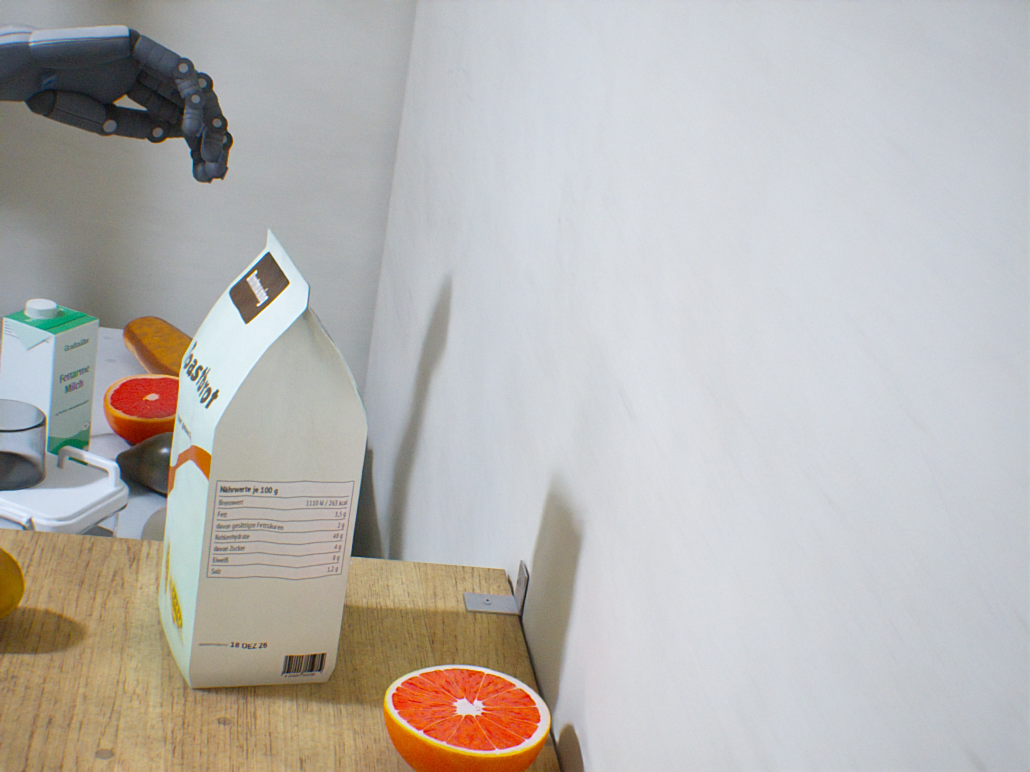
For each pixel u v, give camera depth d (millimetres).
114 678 1123
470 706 1068
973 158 608
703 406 893
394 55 2378
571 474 1173
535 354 1332
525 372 1364
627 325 1063
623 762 978
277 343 1055
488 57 1698
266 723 1103
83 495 1504
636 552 993
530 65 1470
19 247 2409
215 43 2341
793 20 812
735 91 891
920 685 610
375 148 2422
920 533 622
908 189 661
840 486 700
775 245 807
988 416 578
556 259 1289
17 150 2359
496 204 1571
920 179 651
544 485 1255
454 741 1030
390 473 2145
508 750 1030
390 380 2237
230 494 1077
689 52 984
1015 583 549
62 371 1832
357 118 2404
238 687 1136
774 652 756
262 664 1131
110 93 1625
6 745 1038
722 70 917
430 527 1777
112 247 2426
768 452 789
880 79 700
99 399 2162
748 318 835
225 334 1102
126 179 2393
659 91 1041
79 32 1553
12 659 1124
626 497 1026
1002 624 555
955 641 586
